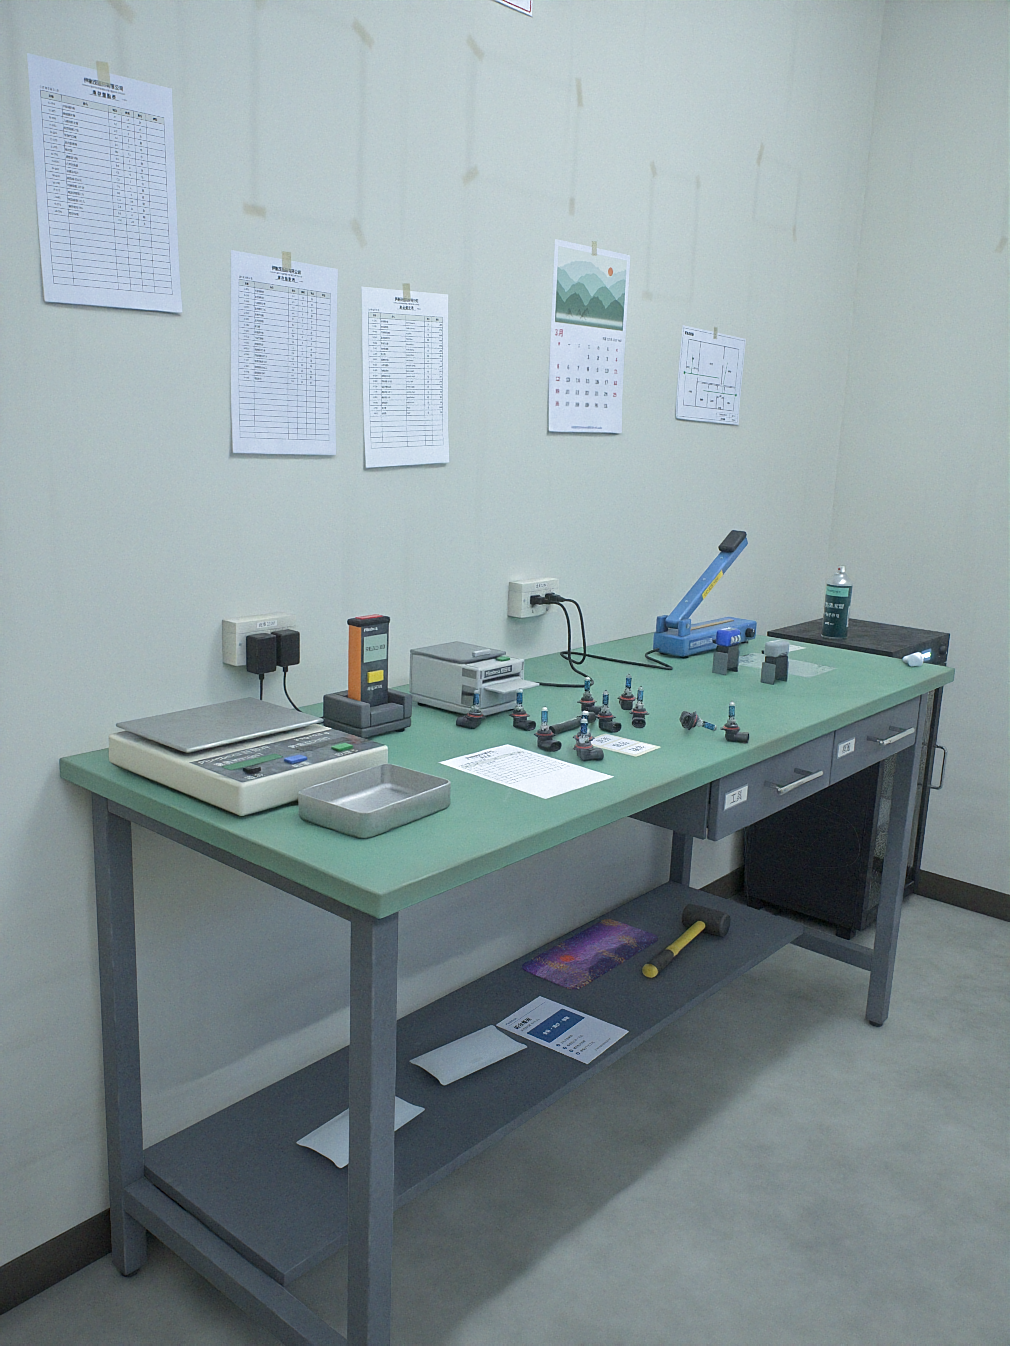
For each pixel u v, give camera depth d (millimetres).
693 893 2901
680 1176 2115
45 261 1509
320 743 1579
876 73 3156
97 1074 1797
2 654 1561
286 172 1769
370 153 1885
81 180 1528
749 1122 2285
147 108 1580
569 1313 1783
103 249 1567
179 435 1708
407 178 1954
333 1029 2186
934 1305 1828
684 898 2869
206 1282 1817
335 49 1798
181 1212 1723
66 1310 1750
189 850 1856
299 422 1869
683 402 2715
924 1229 2001
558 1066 2111
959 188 3065
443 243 2044
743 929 2707
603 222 2373
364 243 1909
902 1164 2174
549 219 2246
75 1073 1767
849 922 3084
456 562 2217
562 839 1465
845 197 3146
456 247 2070
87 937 1740
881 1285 1866
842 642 2998
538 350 2289
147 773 1536
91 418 1598
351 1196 1387
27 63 1450
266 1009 2045
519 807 1507
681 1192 2071
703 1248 1934
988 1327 1788
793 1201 2059
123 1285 1804
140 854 1786
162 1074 1894
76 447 1589
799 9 2800
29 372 1521
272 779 1439
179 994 1892
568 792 1574
